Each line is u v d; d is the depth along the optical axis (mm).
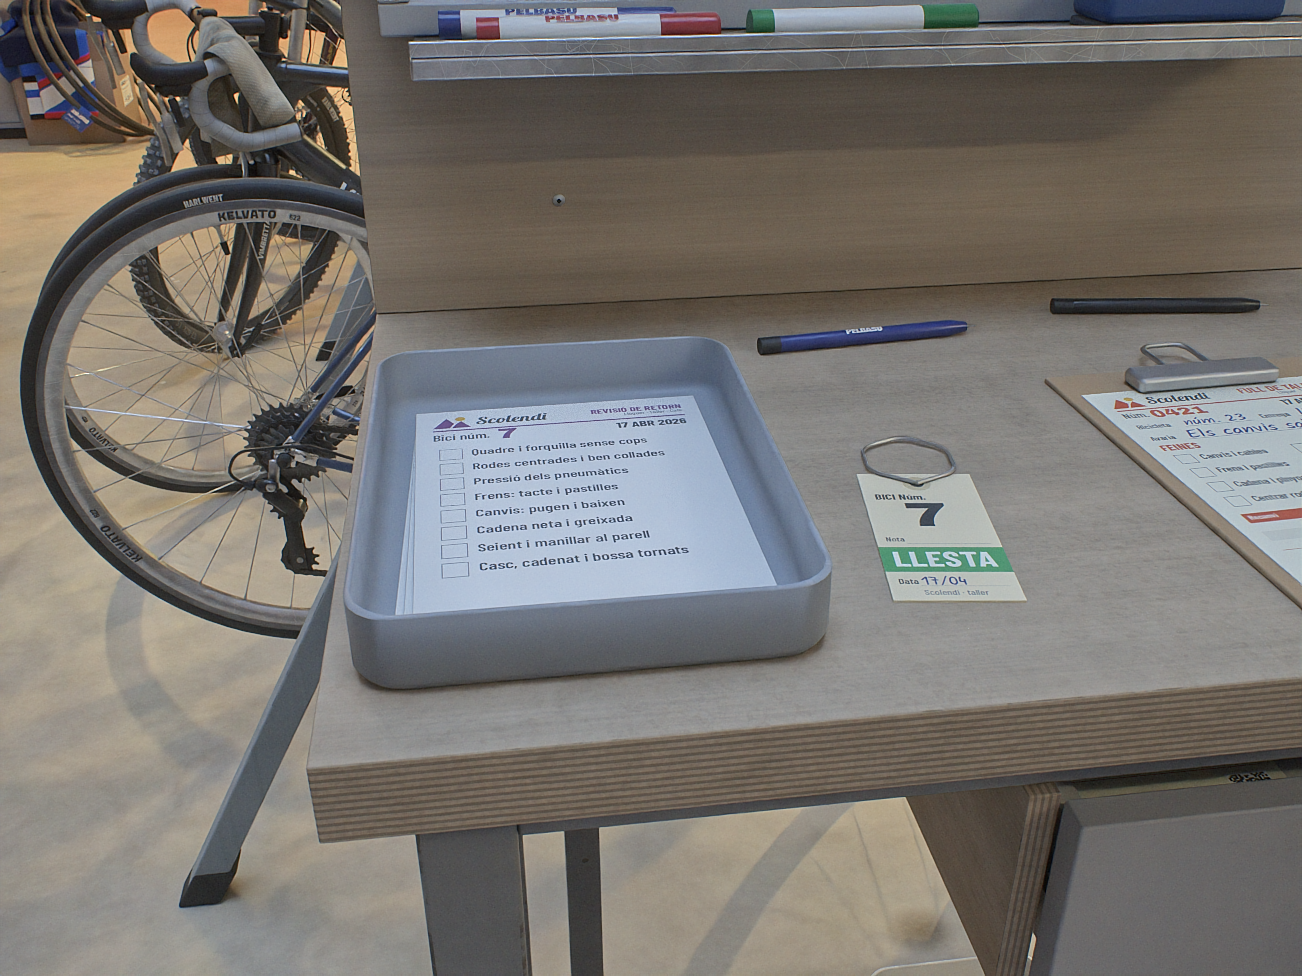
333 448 1622
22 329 3327
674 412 659
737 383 633
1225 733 483
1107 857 525
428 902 509
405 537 553
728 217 804
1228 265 871
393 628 449
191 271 3732
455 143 758
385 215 773
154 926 1571
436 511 568
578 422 648
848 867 1657
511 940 525
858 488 602
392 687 463
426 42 649
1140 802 528
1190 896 544
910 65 689
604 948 1541
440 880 503
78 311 1525
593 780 450
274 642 2098
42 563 2314
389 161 758
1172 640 494
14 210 4281
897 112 787
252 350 3201
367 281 2600
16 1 4938
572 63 664
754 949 1540
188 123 2717
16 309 3457
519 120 757
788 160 792
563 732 446
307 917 1584
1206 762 539
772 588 464
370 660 458
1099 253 853
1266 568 534
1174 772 673
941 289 845
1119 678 473
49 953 1535
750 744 452
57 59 4822
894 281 842
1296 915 561
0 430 2798
